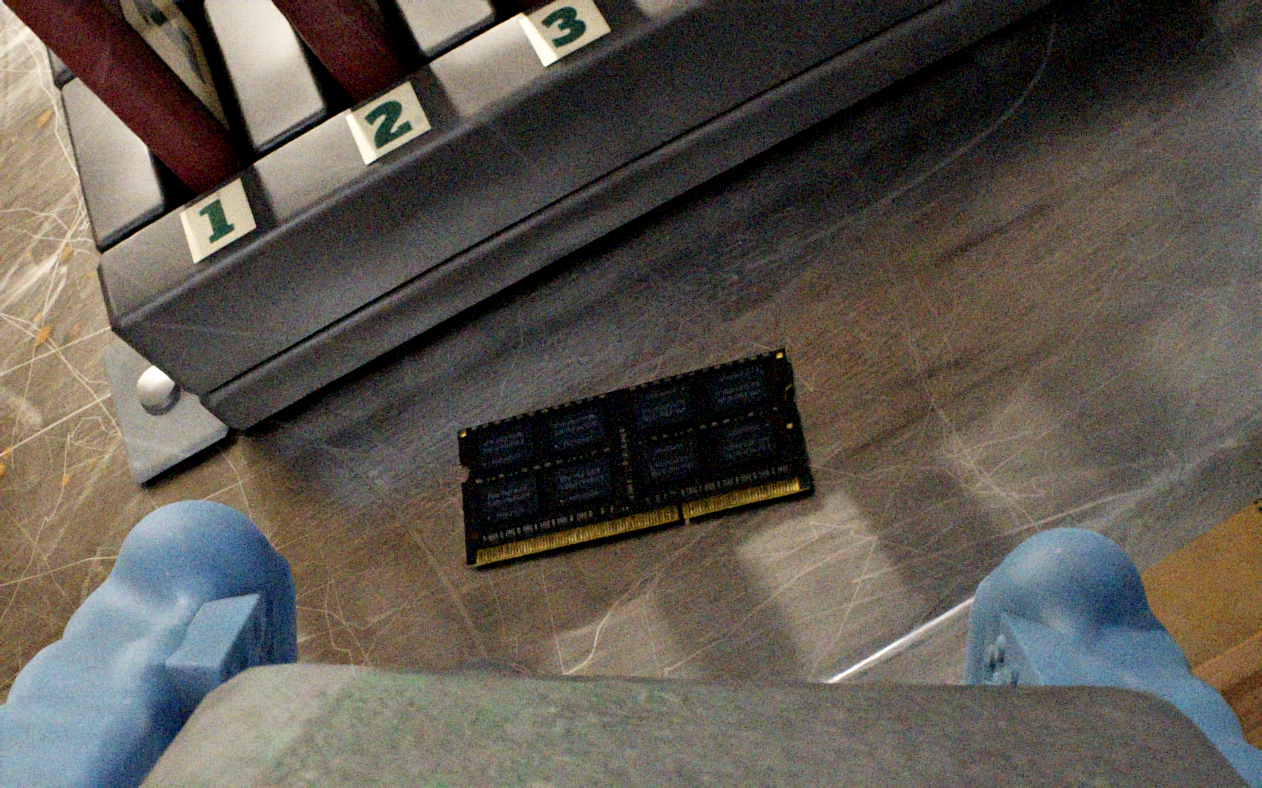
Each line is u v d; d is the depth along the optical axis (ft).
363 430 1.111
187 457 1.158
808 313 1.003
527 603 1.005
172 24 1.046
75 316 1.277
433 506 1.063
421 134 0.968
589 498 1.002
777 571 0.944
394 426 1.102
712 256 1.050
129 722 0.455
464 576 1.032
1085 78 0.982
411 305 1.081
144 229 1.036
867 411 0.959
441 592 1.034
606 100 0.970
